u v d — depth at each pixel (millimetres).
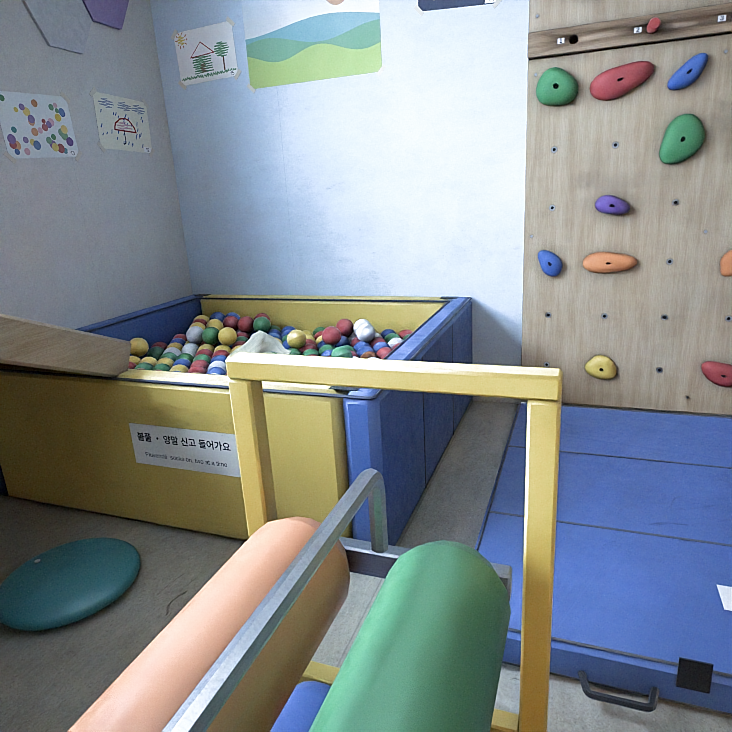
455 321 2010
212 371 1916
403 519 1502
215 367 1934
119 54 2306
